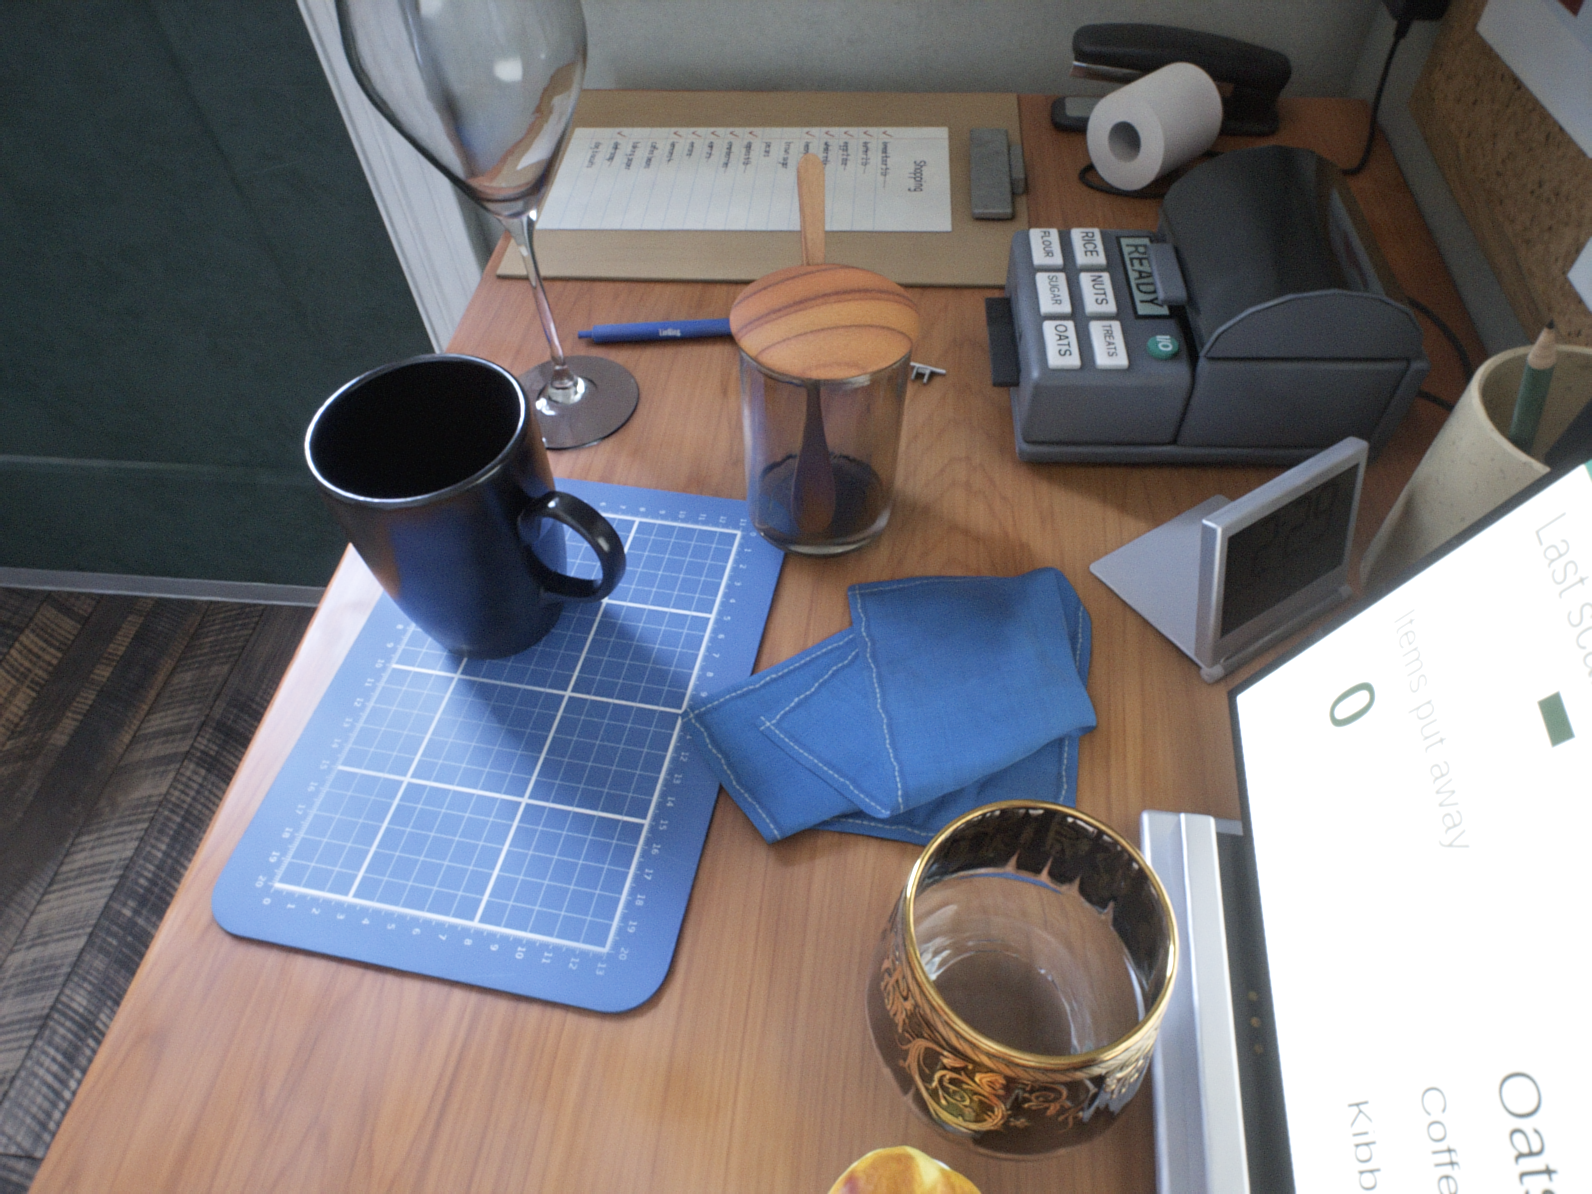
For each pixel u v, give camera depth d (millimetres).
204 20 804
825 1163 319
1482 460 361
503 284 612
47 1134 1035
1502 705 274
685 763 404
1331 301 417
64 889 1198
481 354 572
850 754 398
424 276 956
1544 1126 228
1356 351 436
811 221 418
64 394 1177
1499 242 511
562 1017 349
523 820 392
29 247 1015
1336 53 731
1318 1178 279
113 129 901
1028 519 480
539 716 420
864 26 751
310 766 410
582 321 586
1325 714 336
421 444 419
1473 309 562
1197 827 350
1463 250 576
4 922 1176
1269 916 330
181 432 1207
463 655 433
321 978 360
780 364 382
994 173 646
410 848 386
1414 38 650
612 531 368
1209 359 445
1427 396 486
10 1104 1054
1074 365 455
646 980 353
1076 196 646
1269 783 351
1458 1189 242
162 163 923
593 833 387
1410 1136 258
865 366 382
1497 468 356
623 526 484
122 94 874
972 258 604
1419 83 604
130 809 1259
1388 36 687
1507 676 275
